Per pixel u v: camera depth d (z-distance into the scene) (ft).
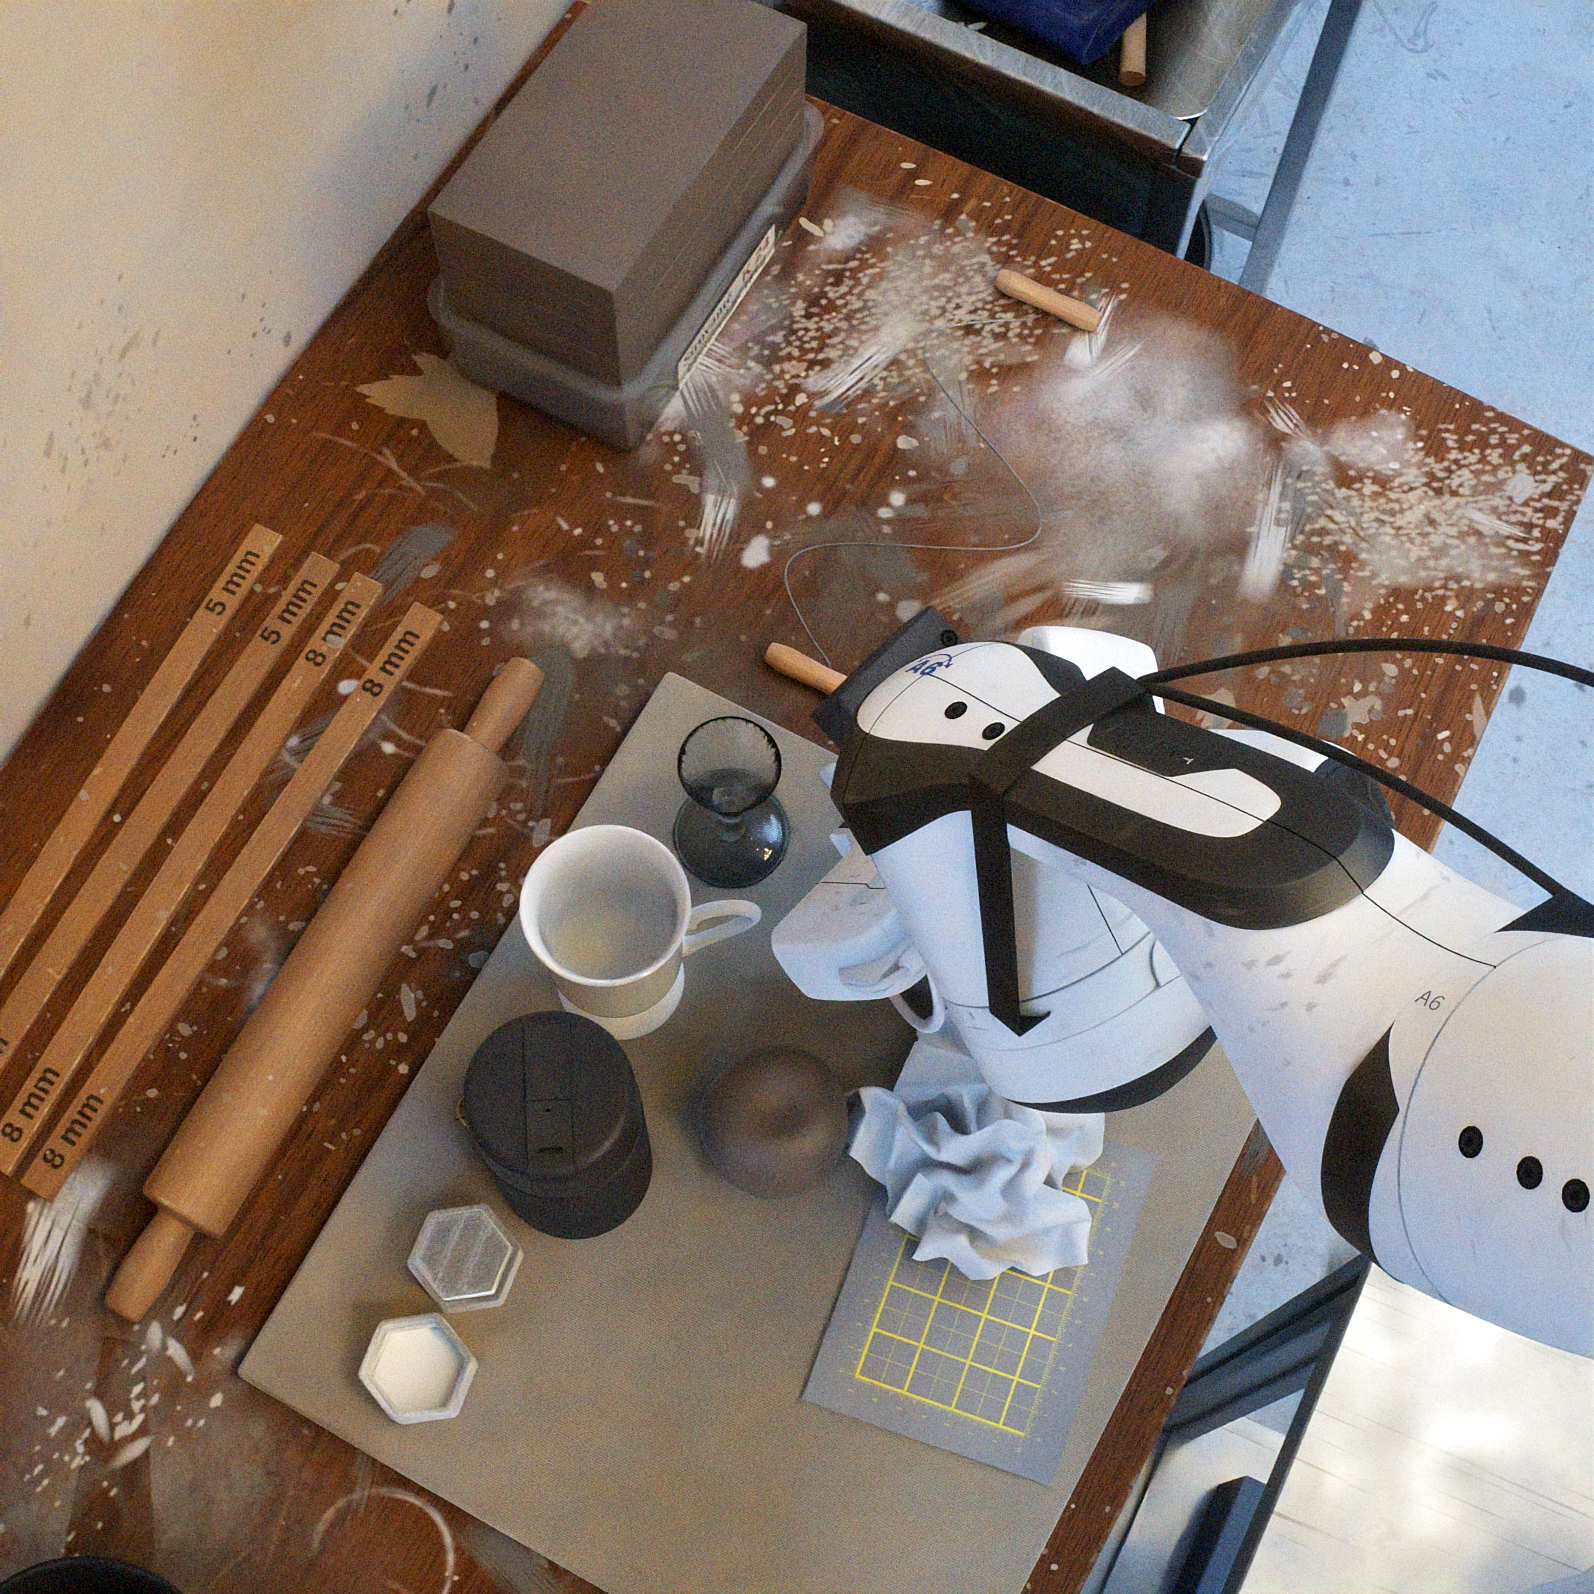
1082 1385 3.511
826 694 4.088
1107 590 4.180
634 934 3.706
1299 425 4.330
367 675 4.059
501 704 3.936
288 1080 3.650
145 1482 3.520
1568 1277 1.665
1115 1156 3.658
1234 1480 5.379
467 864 3.949
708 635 4.130
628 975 3.689
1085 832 2.172
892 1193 3.599
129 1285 3.527
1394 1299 3.703
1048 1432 3.482
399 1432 3.471
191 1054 3.805
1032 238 4.490
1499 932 1.903
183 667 4.070
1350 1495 3.574
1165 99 5.132
